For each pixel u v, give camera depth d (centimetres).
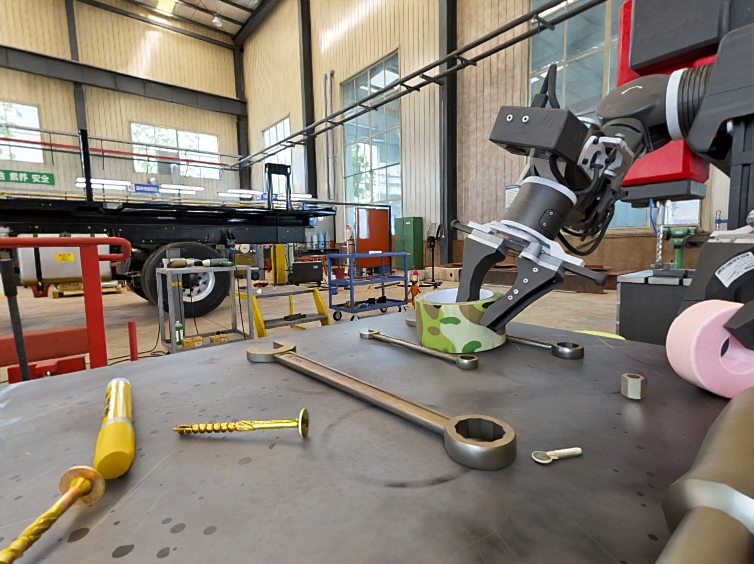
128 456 19.9
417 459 20.8
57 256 435.0
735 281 31.1
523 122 33.0
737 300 54.6
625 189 238.0
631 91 61.8
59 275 437.3
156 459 21.5
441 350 40.8
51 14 1792.4
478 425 22.8
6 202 403.1
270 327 339.1
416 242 1245.3
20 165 1748.2
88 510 17.6
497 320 39.6
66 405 29.4
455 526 15.9
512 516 16.5
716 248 32.3
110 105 1943.9
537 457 20.4
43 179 1796.4
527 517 16.4
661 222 239.0
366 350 42.0
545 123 31.6
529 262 37.1
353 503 17.5
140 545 15.4
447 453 21.3
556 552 14.6
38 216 472.6
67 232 490.5
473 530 15.7
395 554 14.6
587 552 14.6
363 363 37.5
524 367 35.3
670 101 56.5
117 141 1897.5
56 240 141.0
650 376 32.5
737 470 14.2
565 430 23.7
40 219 473.9
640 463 20.2
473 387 30.8
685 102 55.4
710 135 53.1
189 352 43.0
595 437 22.8
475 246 41.6
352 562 14.3
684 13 194.6
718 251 31.9
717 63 52.1
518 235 37.6
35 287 776.0
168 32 2091.0
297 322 356.1
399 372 34.7
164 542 15.5
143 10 2015.2
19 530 16.5
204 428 23.9
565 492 17.9
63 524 16.8
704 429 23.6
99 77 1866.1
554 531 15.6
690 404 27.1
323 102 1633.0
